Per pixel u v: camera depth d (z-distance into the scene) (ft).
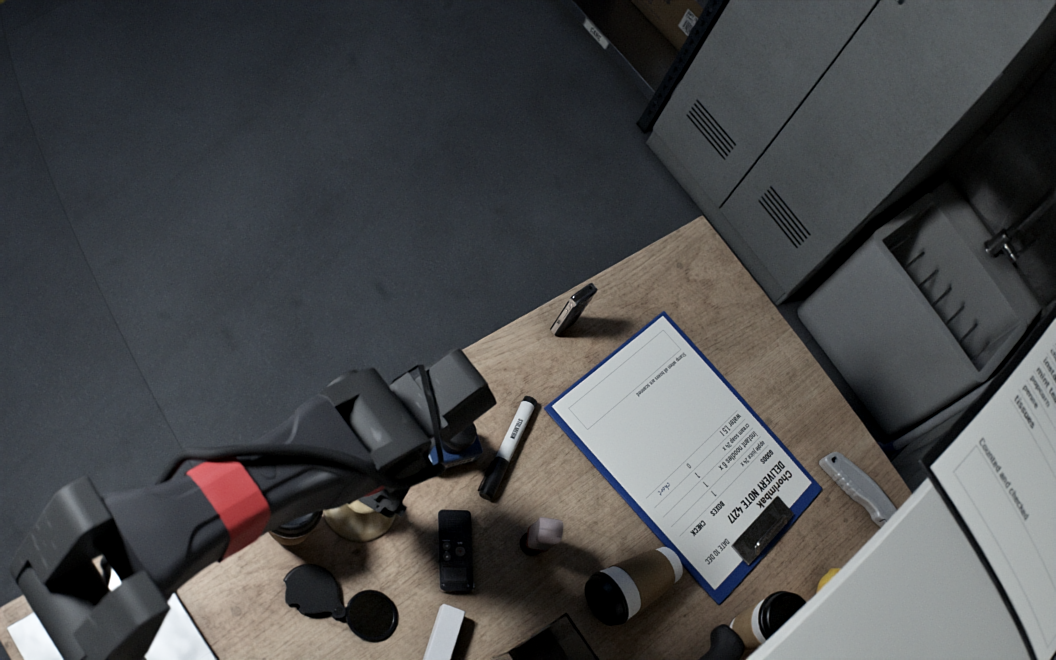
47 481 5.501
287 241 6.877
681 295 3.947
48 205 6.423
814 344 7.809
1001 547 1.721
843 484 3.687
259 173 7.085
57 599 1.479
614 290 3.863
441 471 2.102
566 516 3.341
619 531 3.368
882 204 6.497
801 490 3.642
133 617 1.383
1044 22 4.502
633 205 7.953
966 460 1.799
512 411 3.480
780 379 3.889
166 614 1.440
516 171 7.776
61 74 6.994
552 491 3.373
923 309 6.624
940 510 1.739
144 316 6.270
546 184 7.798
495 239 7.397
